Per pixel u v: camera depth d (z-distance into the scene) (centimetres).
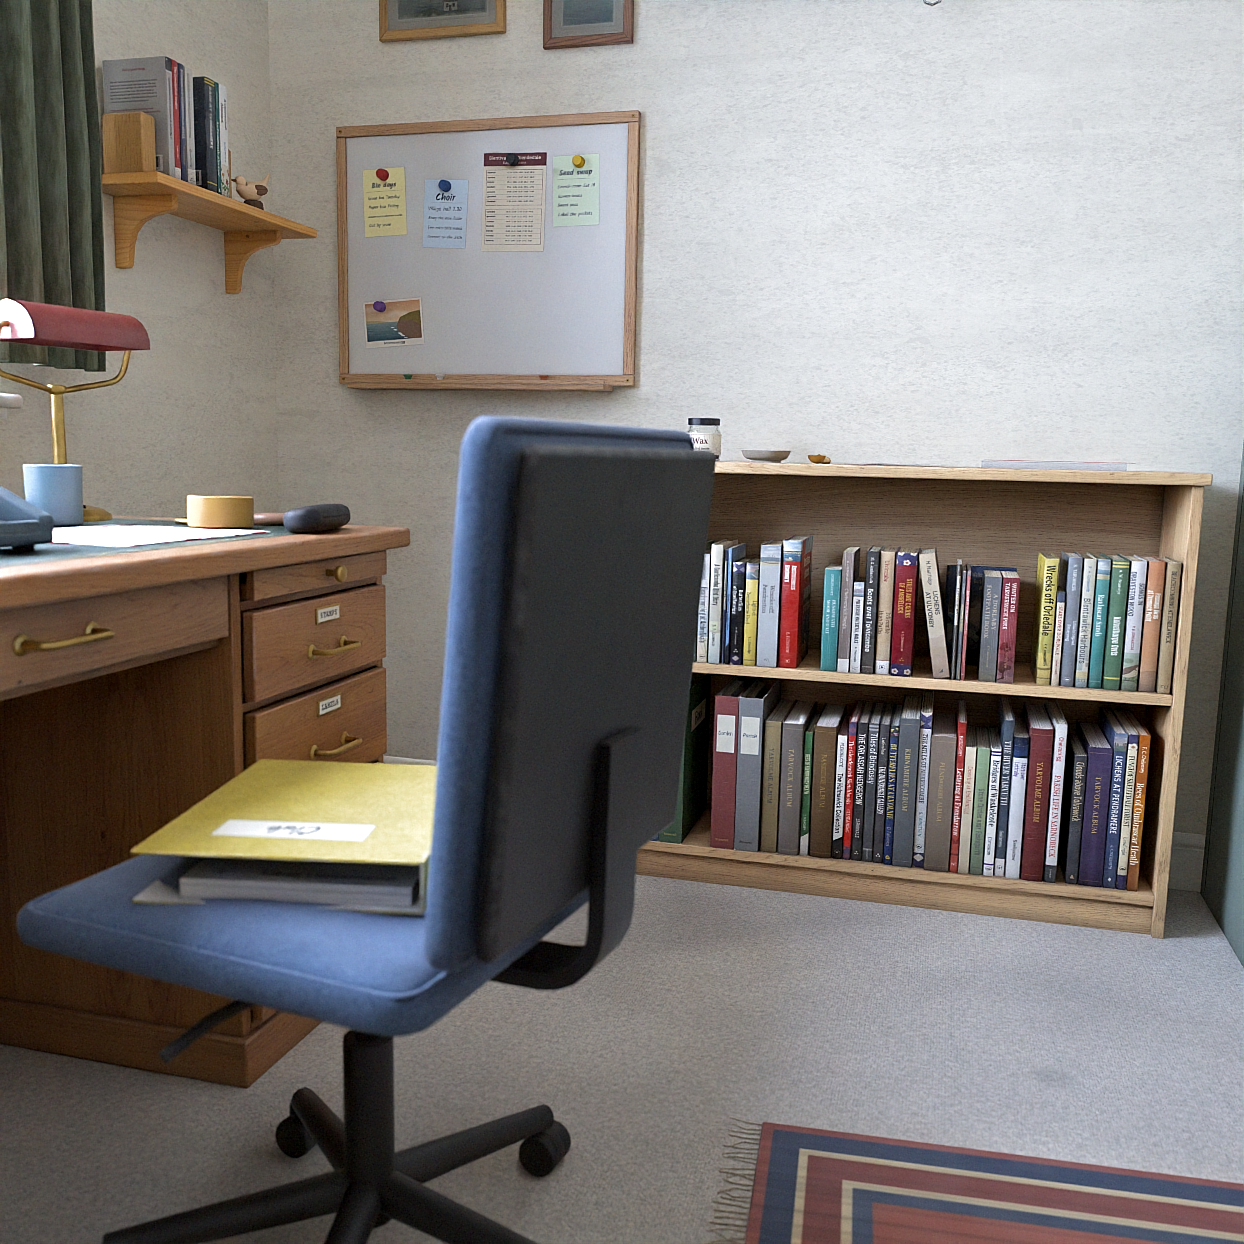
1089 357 234.8
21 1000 168.9
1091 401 235.8
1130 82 226.4
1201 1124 156.3
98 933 101.4
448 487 274.7
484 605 85.4
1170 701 211.7
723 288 252.0
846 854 232.7
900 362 244.4
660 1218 134.6
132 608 132.8
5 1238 128.8
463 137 261.2
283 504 286.7
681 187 251.5
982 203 236.2
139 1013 163.6
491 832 88.0
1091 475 208.6
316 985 92.5
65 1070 163.5
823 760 230.9
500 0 254.5
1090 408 236.0
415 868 108.4
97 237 209.4
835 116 241.4
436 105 263.3
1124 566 211.8
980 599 235.9
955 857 226.4
